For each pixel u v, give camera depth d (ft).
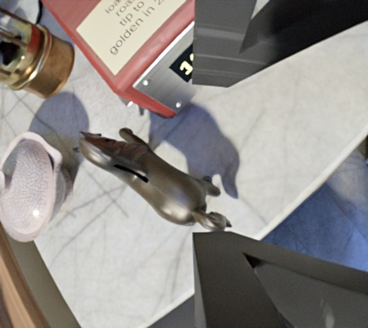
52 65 1.090
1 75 1.020
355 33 0.711
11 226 1.002
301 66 0.779
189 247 0.867
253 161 0.815
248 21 0.165
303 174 0.751
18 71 0.991
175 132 0.930
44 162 0.922
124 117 1.023
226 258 0.187
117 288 0.959
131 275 0.941
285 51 0.197
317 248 3.065
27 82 1.051
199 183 0.724
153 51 0.635
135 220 0.957
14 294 1.017
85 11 0.743
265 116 0.813
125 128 0.844
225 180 0.844
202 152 0.884
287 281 0.165
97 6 0.722
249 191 0.811
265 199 0.789
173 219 0.695
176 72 0.711
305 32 0.170
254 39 0.193
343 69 0.724
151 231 0.927
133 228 0.957
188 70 0.733
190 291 0.855
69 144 1.127
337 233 2.985
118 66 0.655
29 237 0.937
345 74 0.720
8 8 1.478
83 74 1.144
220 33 0.180
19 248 1.224
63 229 1.094
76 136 1.115
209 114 0.888
